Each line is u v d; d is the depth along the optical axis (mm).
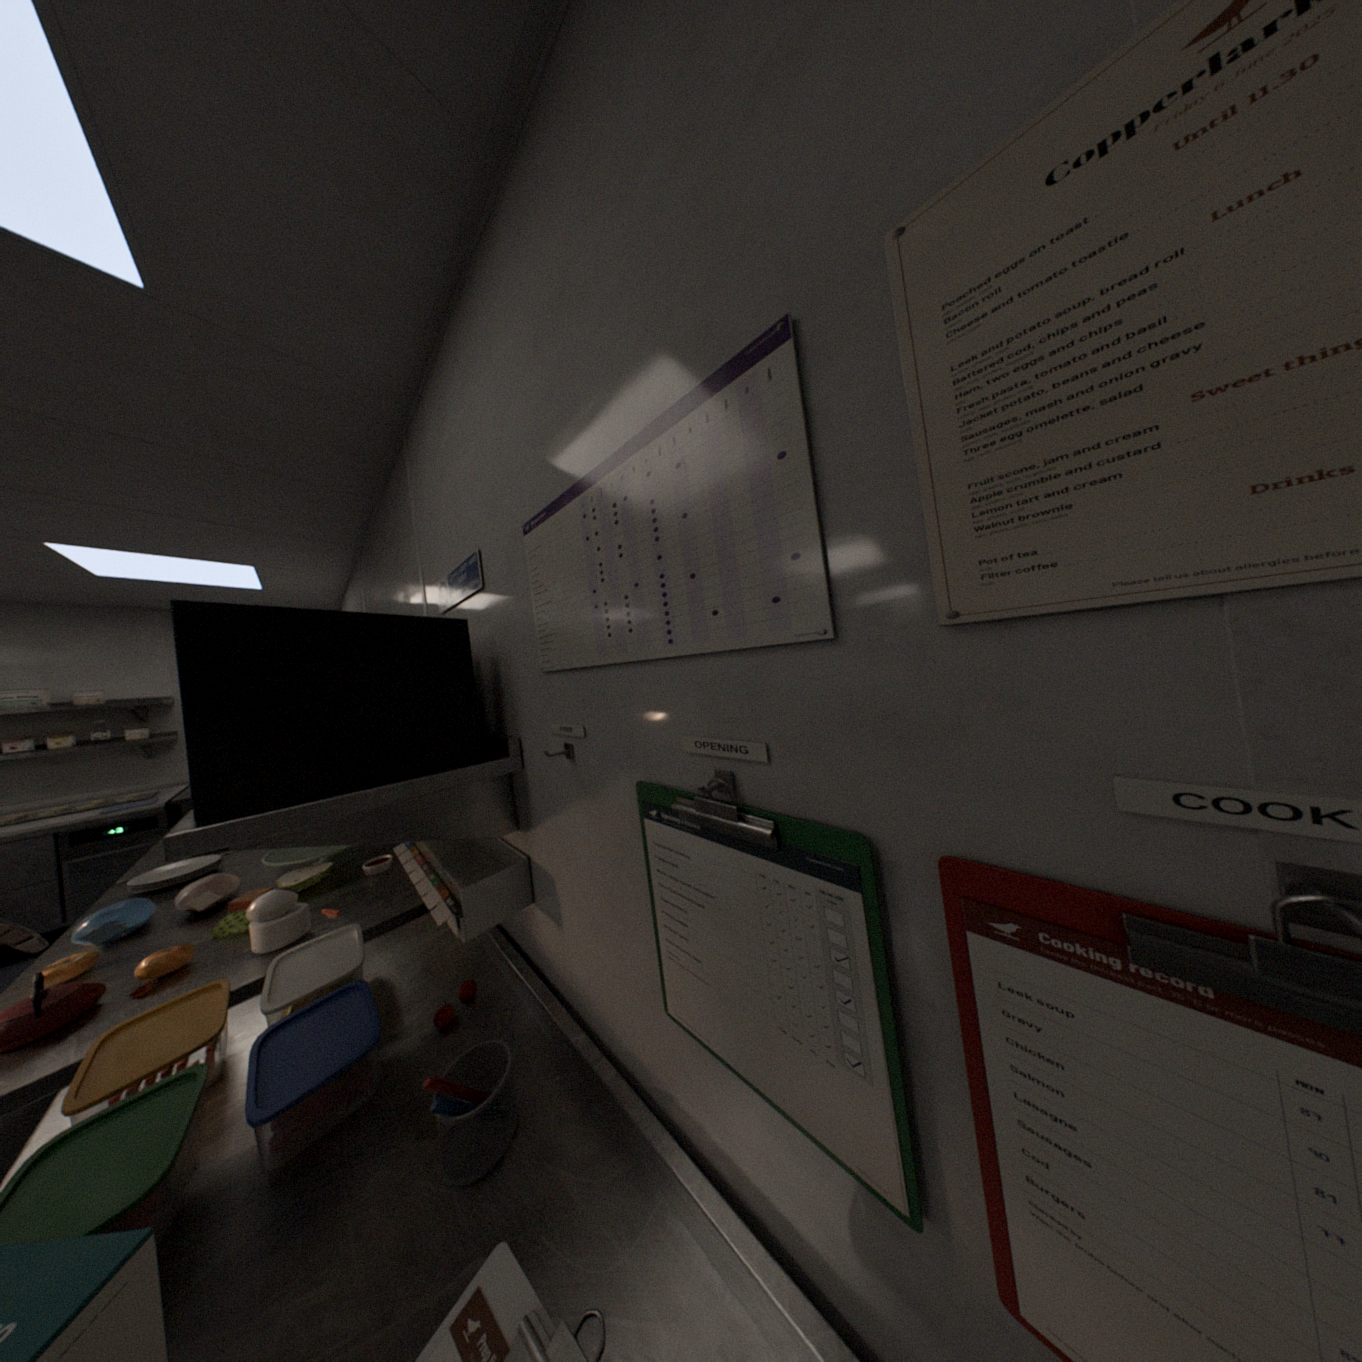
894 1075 214
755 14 232
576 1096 445
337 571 1979
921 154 181
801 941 249
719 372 266
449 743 539
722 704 295
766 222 238
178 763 2445
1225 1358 138
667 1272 309
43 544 1425
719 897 298
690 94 270
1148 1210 149
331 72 397
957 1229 208
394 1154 402
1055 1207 168
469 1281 312
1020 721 172
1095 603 150
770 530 248
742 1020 291
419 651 522
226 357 714
